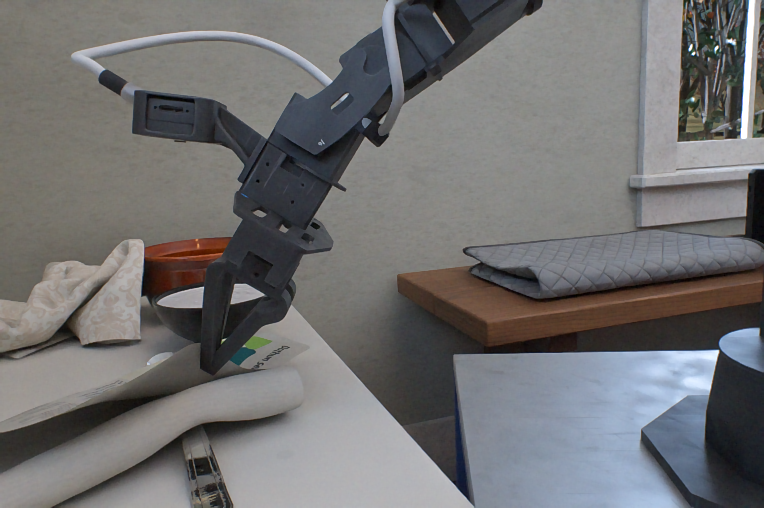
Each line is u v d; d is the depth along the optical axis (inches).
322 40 38.79
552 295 32.20
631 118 47.52
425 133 42.06
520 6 12.65
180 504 11.55
